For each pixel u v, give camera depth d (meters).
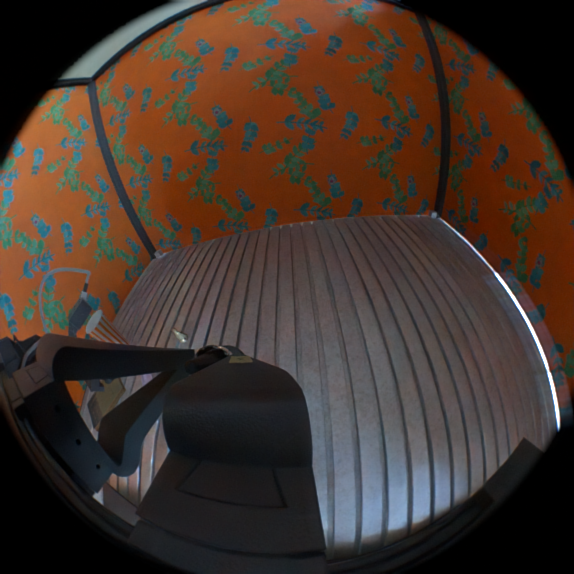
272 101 0.347
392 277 0.391
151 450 0.185
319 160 0.489
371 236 0.520
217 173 0.512
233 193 0.568
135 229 0.597
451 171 0.392
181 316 0.421
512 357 0.151
